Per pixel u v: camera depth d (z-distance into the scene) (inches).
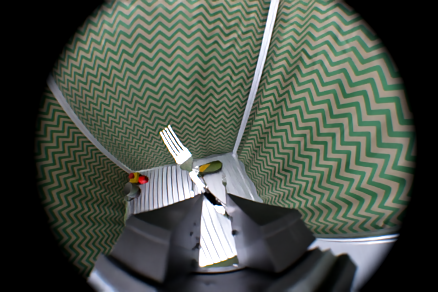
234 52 5.08
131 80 2.77
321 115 3.37
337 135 2.24
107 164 4.93
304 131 5.63
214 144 18.52
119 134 5.79
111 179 5.35
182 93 7.80
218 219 11.41
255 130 13.44
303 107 4.76
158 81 5.11
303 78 3.22
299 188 6.72
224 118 13.70
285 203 8.42
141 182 10.92
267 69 6.41
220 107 11.84
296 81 4.03
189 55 4.16
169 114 9.35
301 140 6.22
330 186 2.83
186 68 5.37
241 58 5.85
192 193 13.39
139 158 11.36
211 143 17.97
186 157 4.38
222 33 2.73
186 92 7.88
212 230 9.75
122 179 8.52
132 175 9.84
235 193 15.31
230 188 15.96
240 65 6.73
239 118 14.59
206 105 10.76
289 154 8.12
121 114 4.52
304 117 5.10
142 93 4.76
